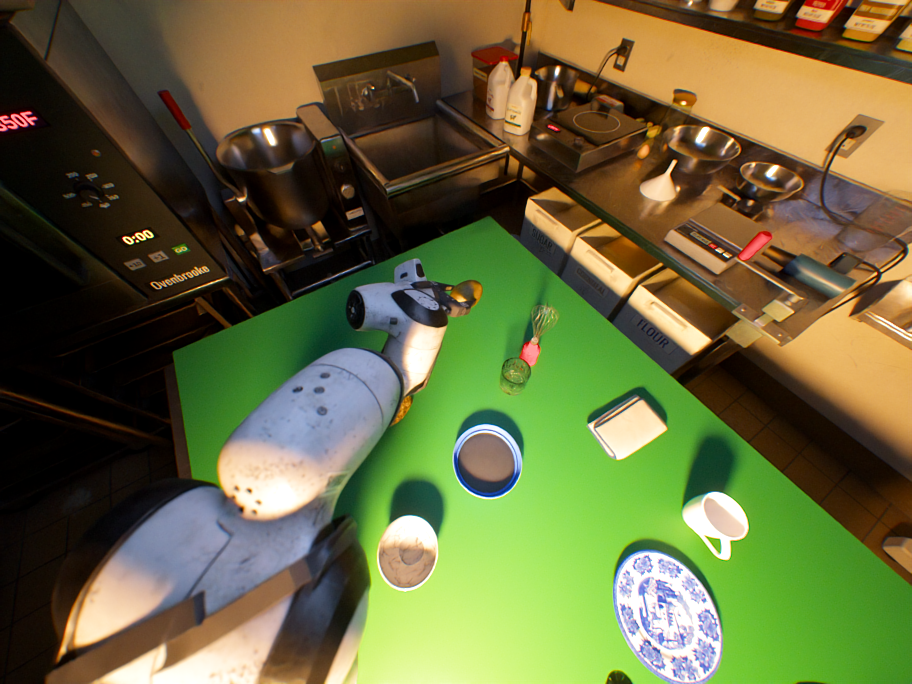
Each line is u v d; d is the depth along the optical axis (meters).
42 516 1.430
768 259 1.034
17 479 1.298
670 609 0.672
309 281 2.177
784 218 1.149
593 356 1.021
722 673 0.625
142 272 0.950
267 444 0.229
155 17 1.089
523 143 1.474
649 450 0.858
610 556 0.729
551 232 1.535
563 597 0.689
